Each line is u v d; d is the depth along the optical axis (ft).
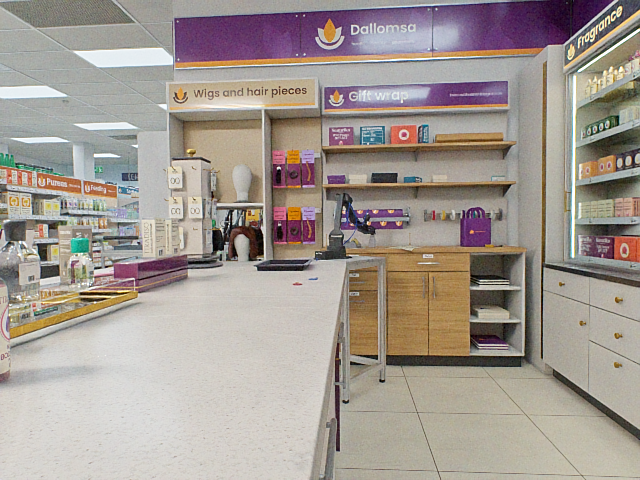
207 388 1.310
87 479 0.840
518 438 7.151
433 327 10.629
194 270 4.970
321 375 1.414
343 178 11.341
